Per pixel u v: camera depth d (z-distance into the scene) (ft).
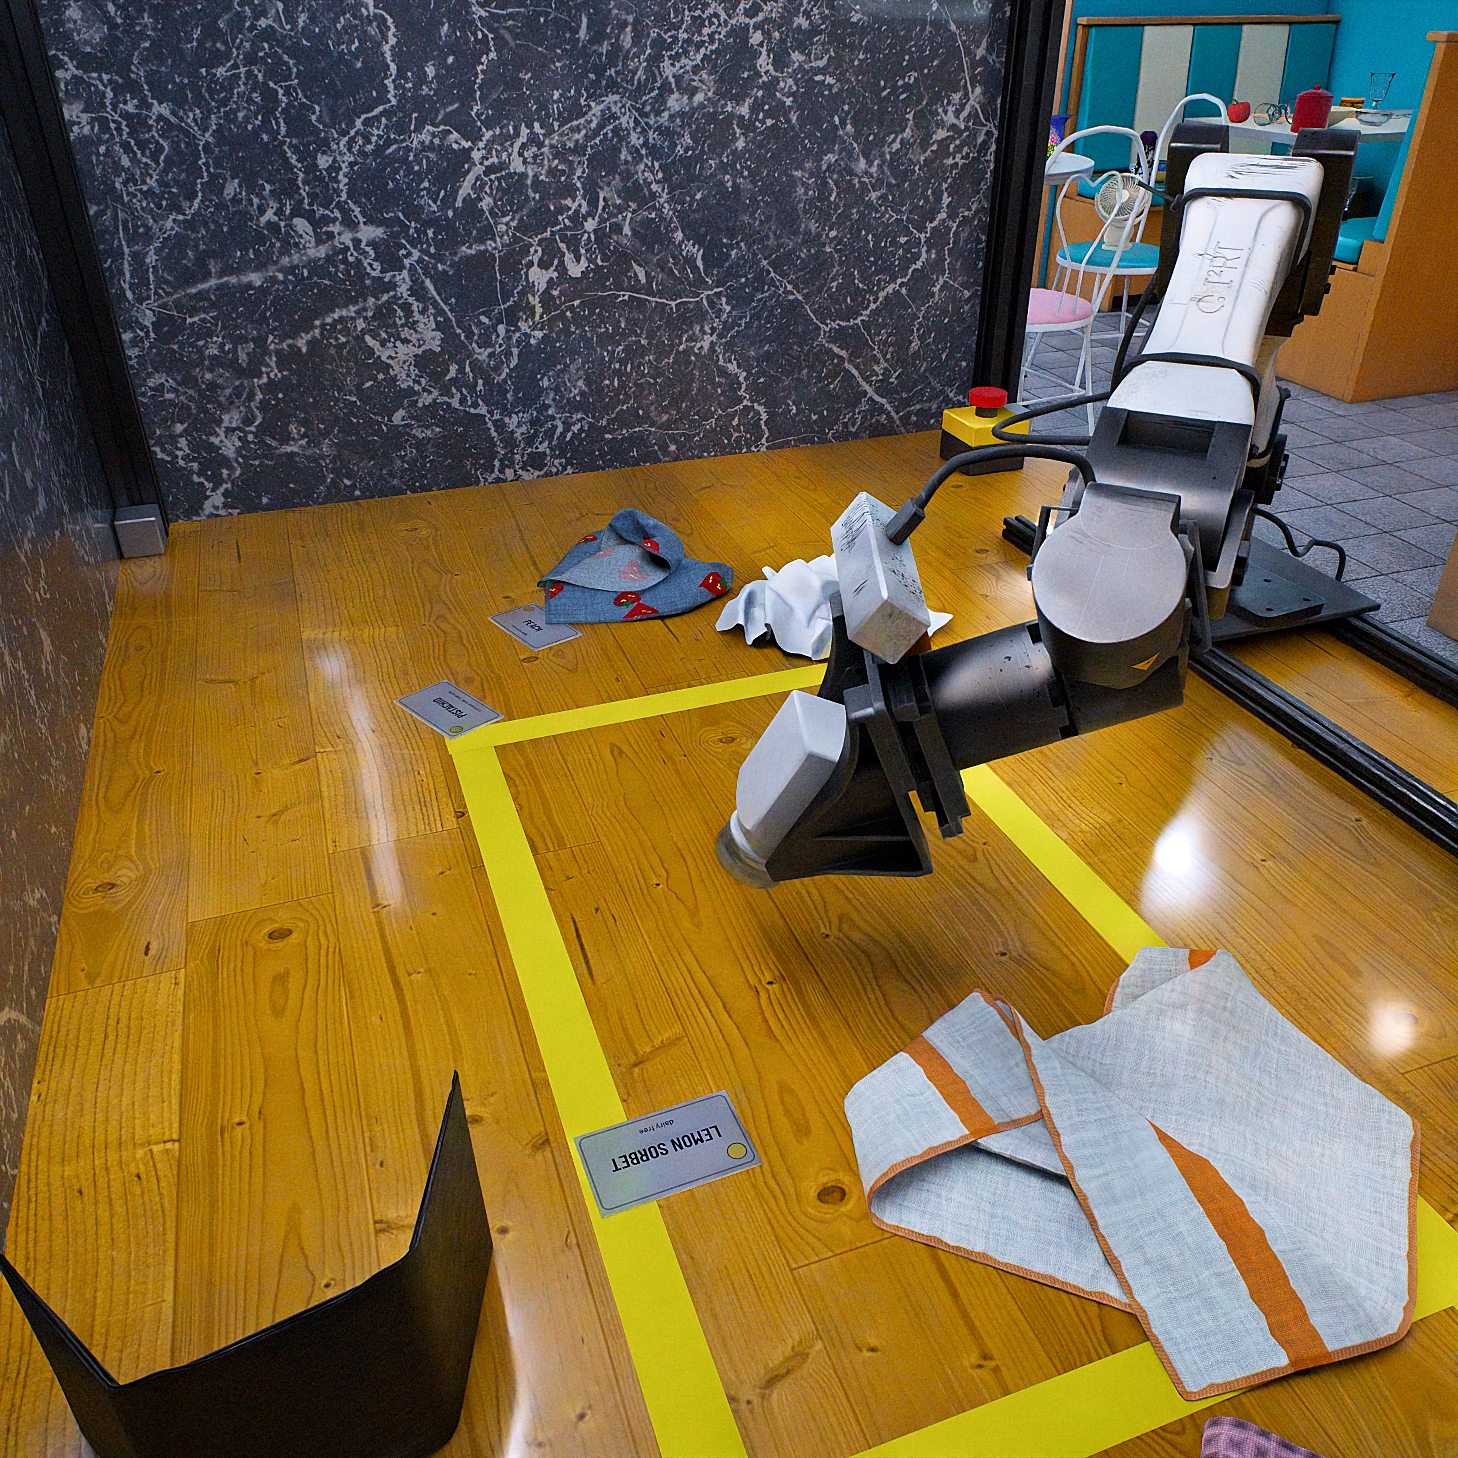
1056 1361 1.528
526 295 3.933
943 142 4.153
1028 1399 1.486
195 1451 1.224
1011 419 2.705
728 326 4.215
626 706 2.910
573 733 2.808
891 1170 1.698
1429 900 2.294
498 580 3.527
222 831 2.486
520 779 2.646
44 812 2.283
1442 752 2.733
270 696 2.956
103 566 3.346
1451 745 2.758
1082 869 2.374
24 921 2.034
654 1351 1.540
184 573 3.573
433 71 3.533
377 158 3.594
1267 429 2.875
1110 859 2.402
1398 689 2.977
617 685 3.000
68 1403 1.408
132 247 3.493
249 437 3.858
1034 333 16.040
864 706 1.656
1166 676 1.697
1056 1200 1.725
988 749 1.775
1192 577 1.718
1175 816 2.525
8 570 2.353
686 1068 1.942
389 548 3.728
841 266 4.247
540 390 4.101
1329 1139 1.805
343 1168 1.779
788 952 2.173
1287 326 2.334
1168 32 16.762
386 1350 1.297
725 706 2.912
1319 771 2.668
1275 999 2.071
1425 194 12.310
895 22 3.905
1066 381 14.115
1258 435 2.831
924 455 4.452
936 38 3.974
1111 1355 1.534
